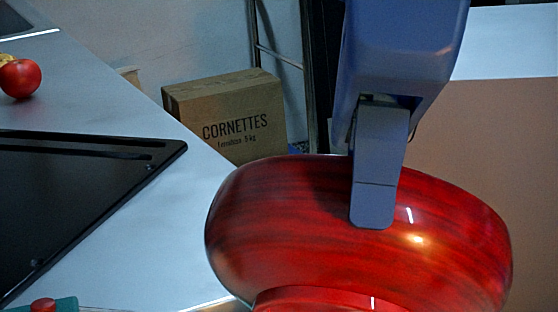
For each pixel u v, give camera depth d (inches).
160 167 46.64
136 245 39.63
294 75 141.74
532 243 64.26
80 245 40.17
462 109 62.04
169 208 42.75
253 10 132.77
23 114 57.74
